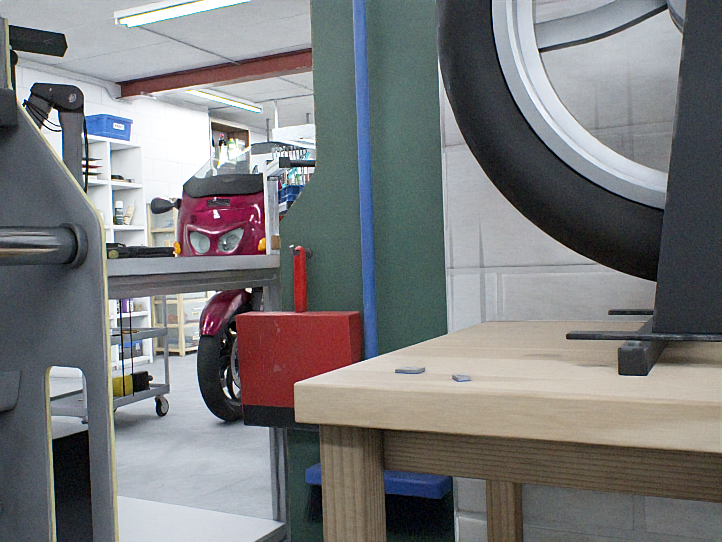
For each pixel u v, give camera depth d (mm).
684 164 672
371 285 1352
